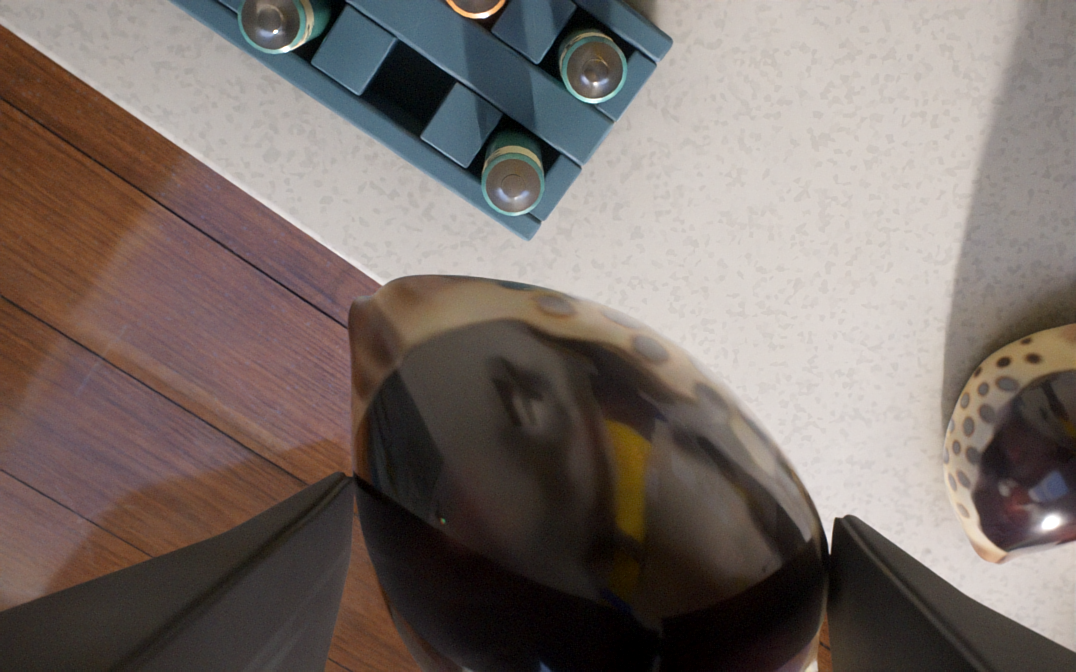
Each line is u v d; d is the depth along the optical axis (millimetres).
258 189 285
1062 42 278
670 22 273
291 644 111
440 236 291
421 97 274
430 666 114
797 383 310
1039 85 282
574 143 257
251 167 283
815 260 297
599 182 287
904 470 321
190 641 85
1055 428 277
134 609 86
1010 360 293
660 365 120
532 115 255
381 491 116
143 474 1269
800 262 297
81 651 77
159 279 1186
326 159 283
